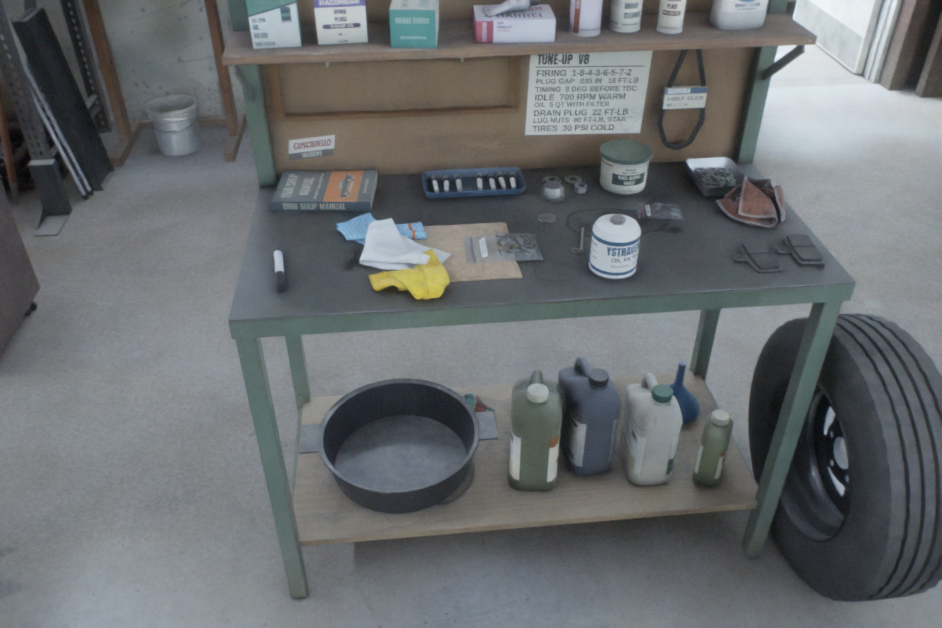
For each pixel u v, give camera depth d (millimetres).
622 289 1569
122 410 2584
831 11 5240
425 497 1961
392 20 1585
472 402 2242
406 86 1842
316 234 1739
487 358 2793
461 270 1619
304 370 2252
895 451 1640
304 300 1541
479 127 1918
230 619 1982
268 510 2256
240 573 2089
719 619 1980
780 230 1750
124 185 3839
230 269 3249
